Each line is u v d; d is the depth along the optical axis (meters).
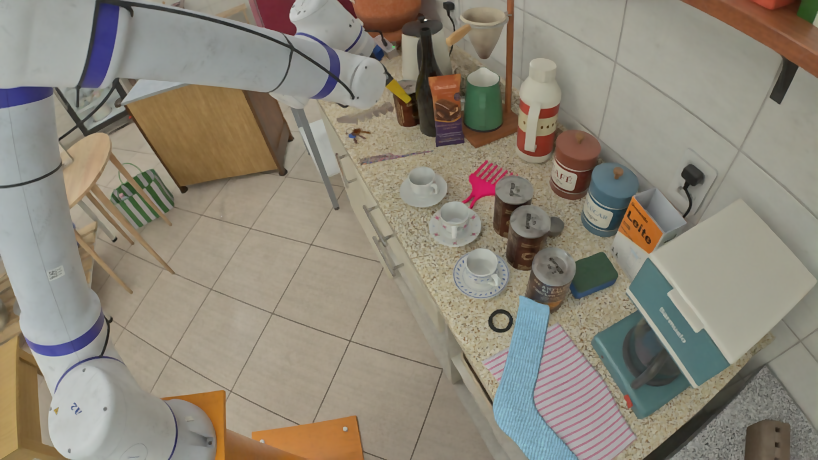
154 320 1.860
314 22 0.751
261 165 2.351
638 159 0.743
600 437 0.545
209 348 1.726
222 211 2.307
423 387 1.507
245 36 0.483
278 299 1.860
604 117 0.790
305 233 2.102
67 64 0.302
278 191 2.342
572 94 0.858
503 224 0.794
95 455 0.422
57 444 0.414
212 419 0.705
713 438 0.494
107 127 3.204
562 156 0.794
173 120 2.031
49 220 0.442
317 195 2.272
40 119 0.391
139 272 2.089
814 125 0.361
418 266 0.812
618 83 0.706
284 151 2.469
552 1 0.766
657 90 0.620
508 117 1.055
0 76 0.255
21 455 0.805
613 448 0.529
